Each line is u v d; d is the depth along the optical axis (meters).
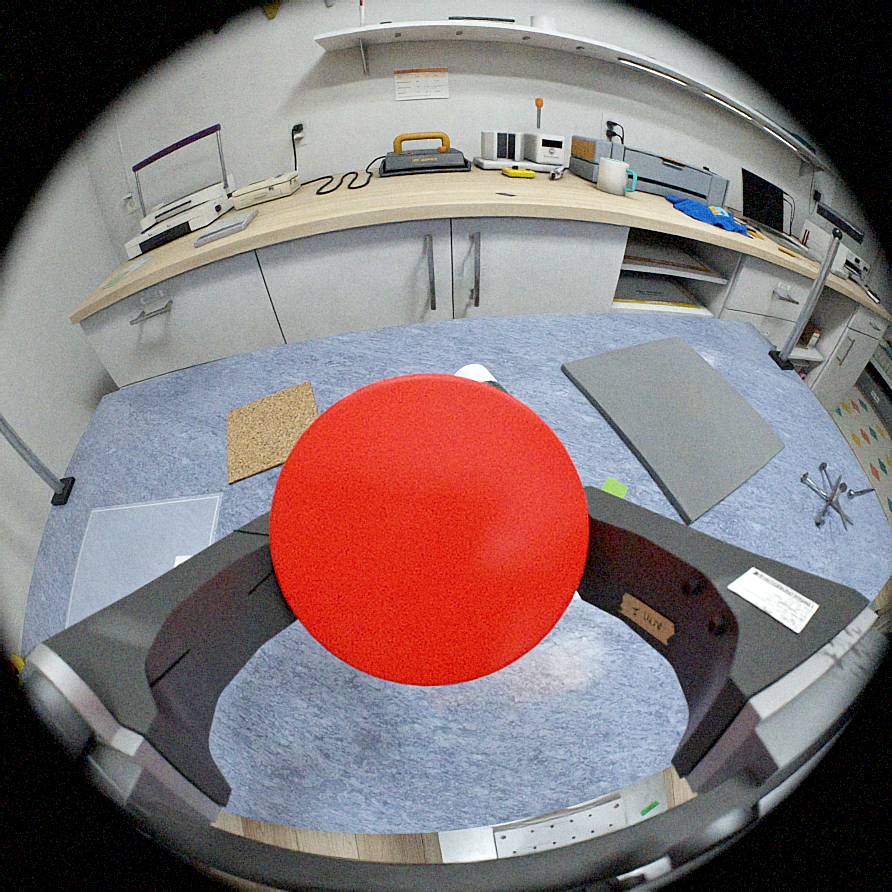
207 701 0.052
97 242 0.819
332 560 0.077
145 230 0.685
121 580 0.343
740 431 0.453
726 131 0.762
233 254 0.571
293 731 0.259
